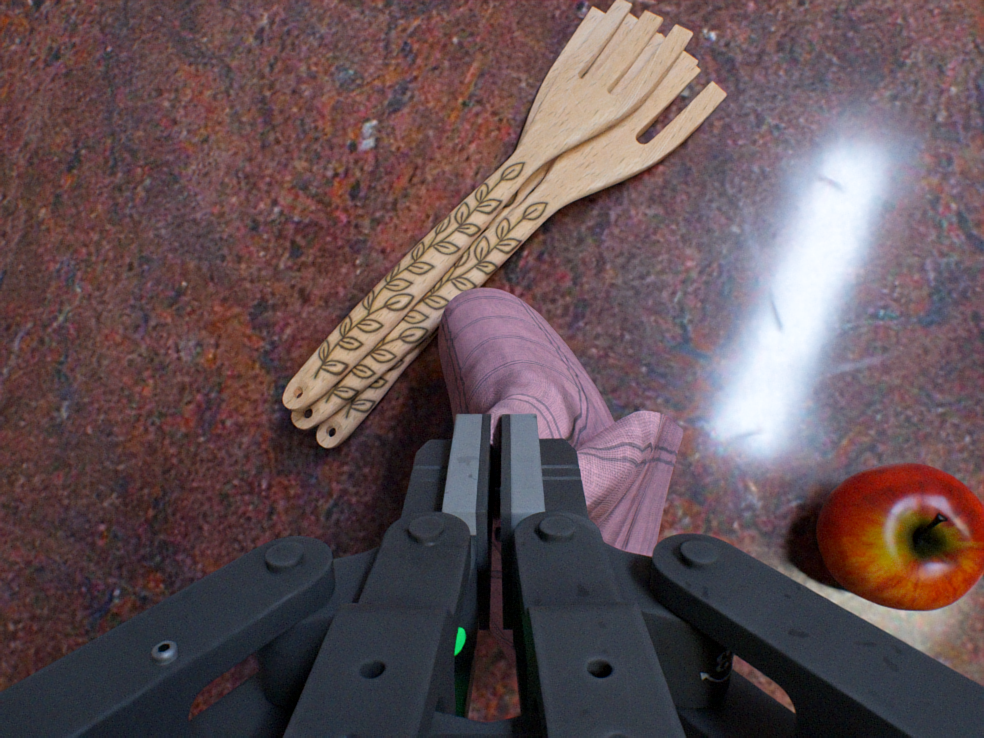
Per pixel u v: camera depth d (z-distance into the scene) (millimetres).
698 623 91
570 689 70
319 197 459
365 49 474
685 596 91
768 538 393
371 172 458
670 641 95
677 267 425
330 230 454
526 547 100
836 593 385
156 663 81
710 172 433
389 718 68
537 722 75
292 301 449
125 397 451
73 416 452
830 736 78
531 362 210
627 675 72
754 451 402
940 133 421
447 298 396
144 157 479
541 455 134
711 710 98
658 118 442
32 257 475
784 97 435
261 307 451
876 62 433
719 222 427
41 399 457
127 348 456
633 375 417
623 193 436
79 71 496
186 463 439
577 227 436
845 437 398
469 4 471
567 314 428
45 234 477
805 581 387
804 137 430
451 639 86
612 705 68
